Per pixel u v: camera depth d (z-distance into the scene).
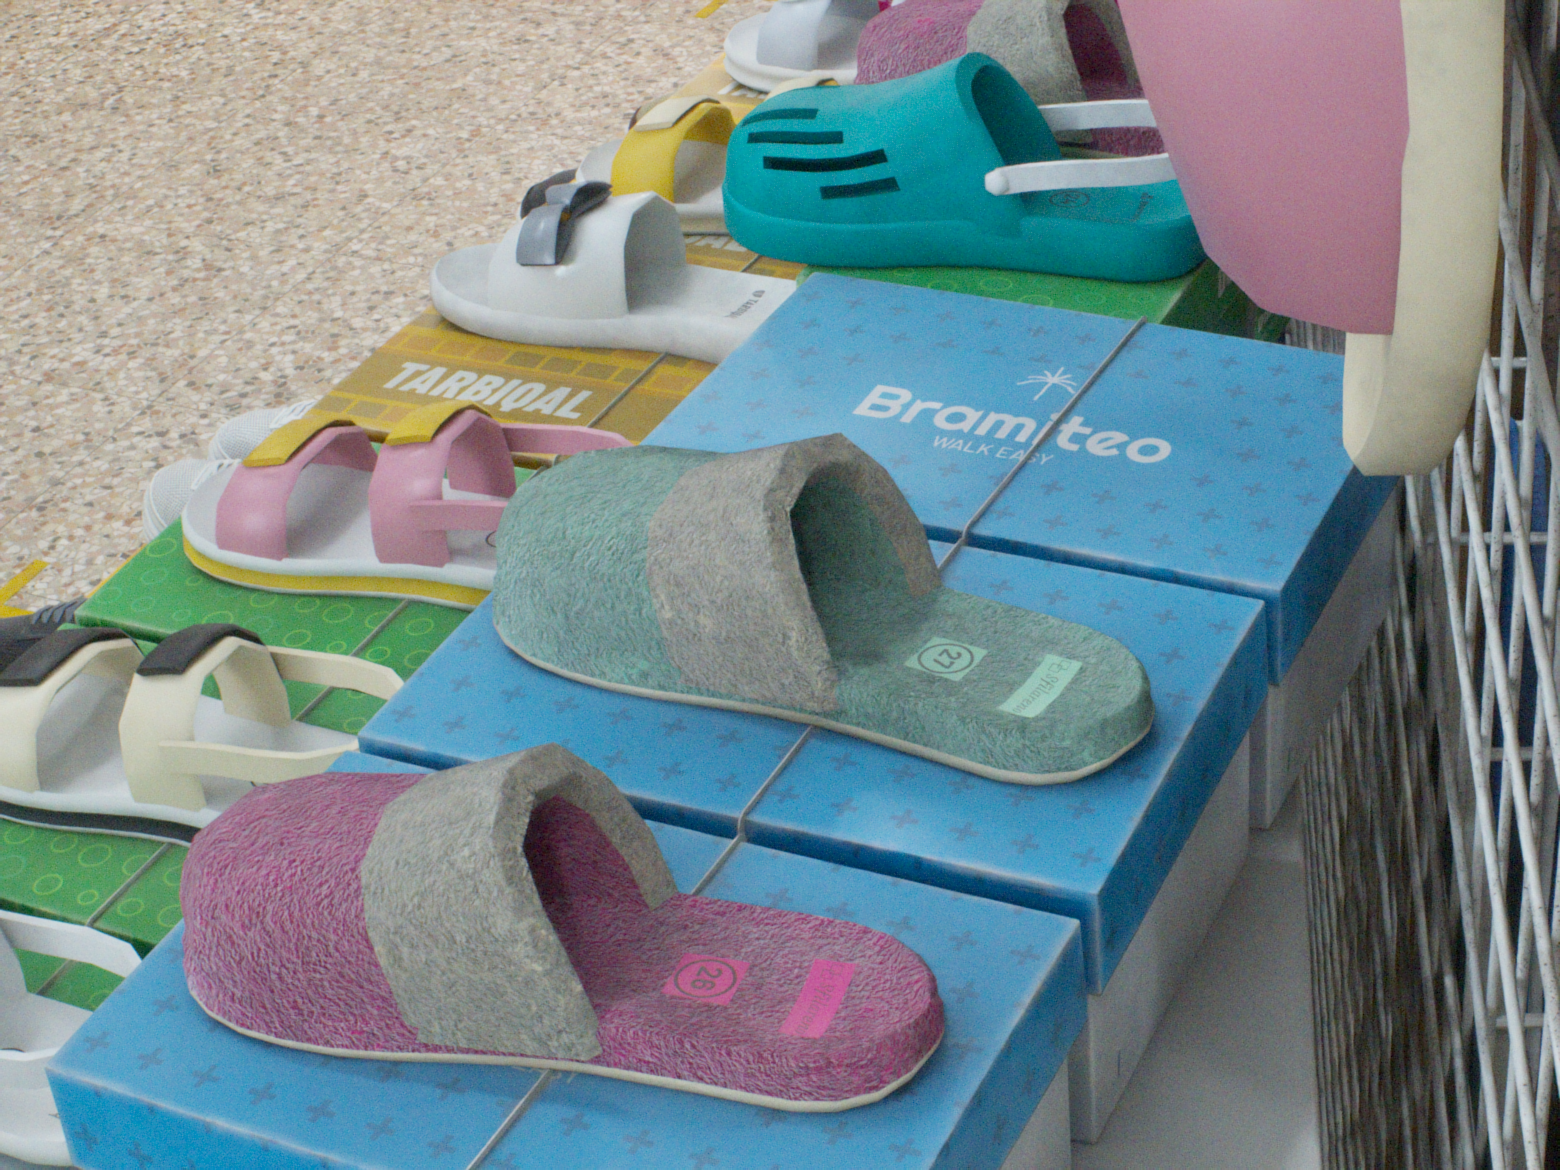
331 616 0.987
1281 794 0.868
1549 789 1.095
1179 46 0.508
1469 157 0.503
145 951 0.844
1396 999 1.087
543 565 0.772
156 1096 0.643
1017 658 0.767
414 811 0.650
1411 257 0.512
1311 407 0.898
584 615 0.769
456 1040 0.647
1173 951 0.792
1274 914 0.830
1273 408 0.898
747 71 1.346
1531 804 0.681
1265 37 0.499
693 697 0.768
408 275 3.704
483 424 0.994
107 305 3.659
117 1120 0.650
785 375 0.920
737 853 0.719
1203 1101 0.766
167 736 0.859
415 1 4.507
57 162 4.043
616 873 0.677
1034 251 0.987
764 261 1.204
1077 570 0.824
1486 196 0.506
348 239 3.797
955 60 0.991
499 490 1.020
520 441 1.010
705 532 0.752
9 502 3.250
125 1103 0.645
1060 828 0.726
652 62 4.266
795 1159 0.628
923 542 0.786
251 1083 0.647
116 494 3.260
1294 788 0.880
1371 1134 1.257
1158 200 1.002
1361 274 0.518
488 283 1.144
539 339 1.145
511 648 0.788
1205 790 0.780
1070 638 0.770
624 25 4.391
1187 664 0.784
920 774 0.745
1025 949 0.688
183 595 1.000
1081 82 1.056
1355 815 1.356
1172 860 0.761
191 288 3.692
